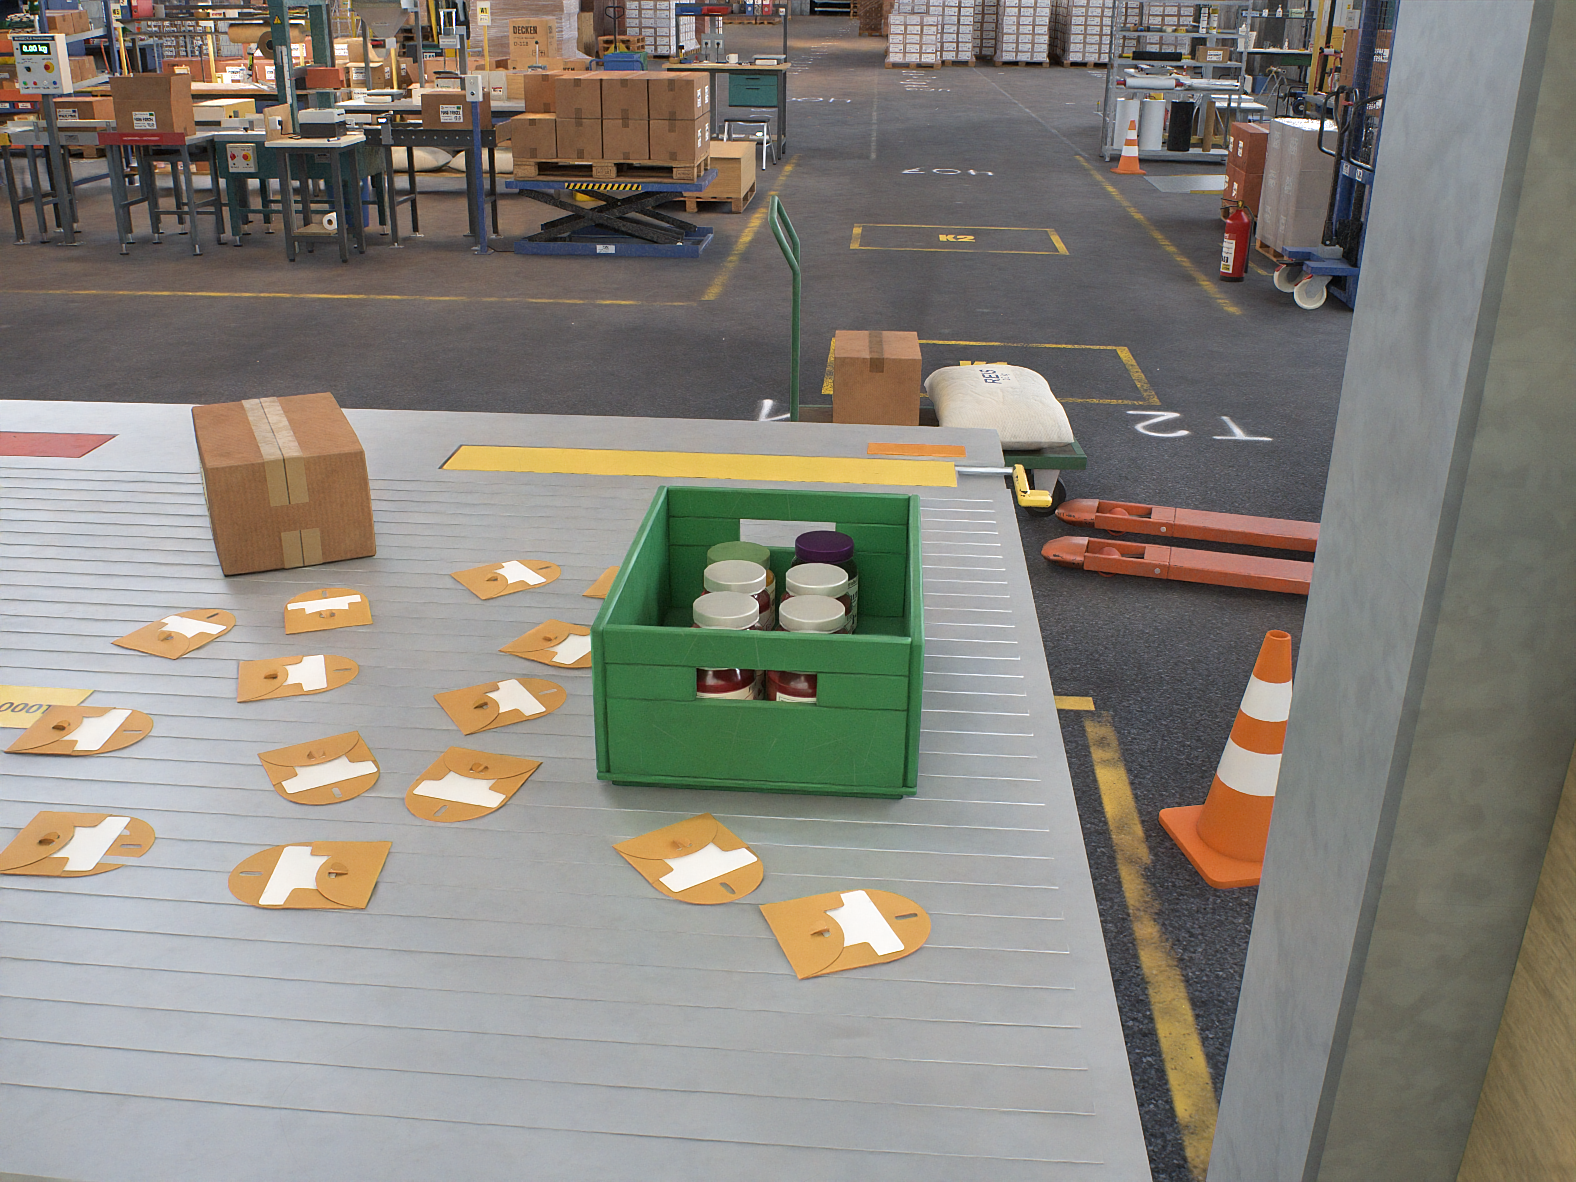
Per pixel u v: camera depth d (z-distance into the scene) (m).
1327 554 0.540
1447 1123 0.514
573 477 2.215
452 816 1.317
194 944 1.138
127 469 2.229
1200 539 4.710
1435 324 0.439
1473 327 0.409
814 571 1.511
